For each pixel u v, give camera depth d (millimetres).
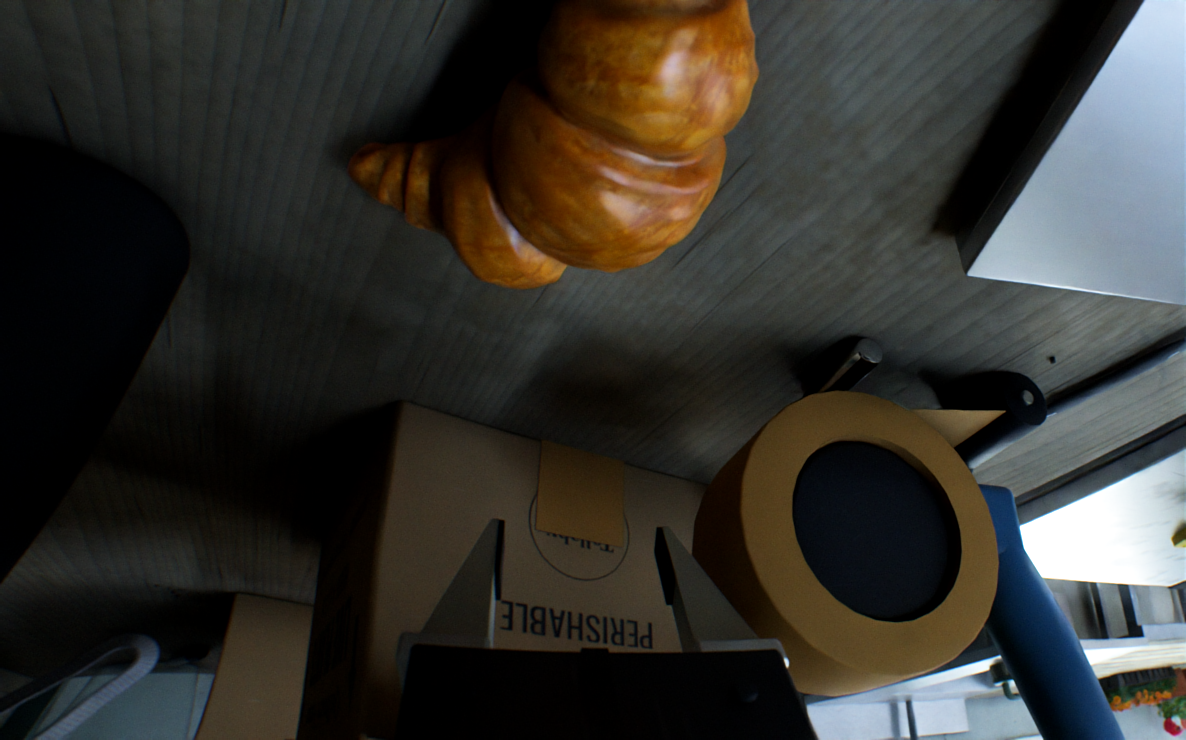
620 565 373
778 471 269
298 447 356
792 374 346
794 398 366
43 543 443
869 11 190
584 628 341
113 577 533
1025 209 238
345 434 349
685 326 305
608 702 149
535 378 325
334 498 418
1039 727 307
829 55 202
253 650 586
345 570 349
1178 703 3267
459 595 191
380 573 279
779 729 157
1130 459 512
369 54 173
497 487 343
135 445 333
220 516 432
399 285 258
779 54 200
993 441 366
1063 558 679
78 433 161
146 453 343
